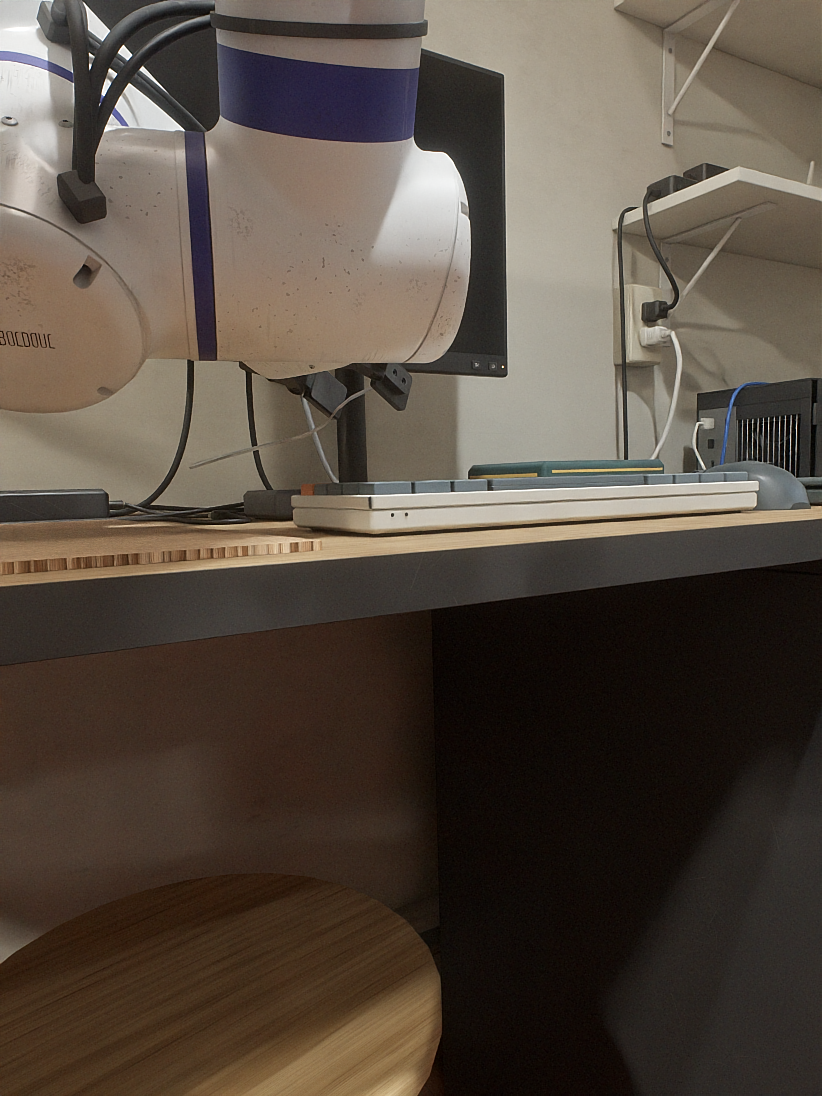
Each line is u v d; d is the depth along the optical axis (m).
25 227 0.295
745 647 0.572
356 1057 0.442
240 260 0.338
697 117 1.299
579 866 0.739
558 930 0.771
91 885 0.867
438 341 0.386
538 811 0.783
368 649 1.033
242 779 0.951
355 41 0.308
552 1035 0.792
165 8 0.332
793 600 0.538
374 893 1.062
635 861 0.678
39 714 0.828
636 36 1.216
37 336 0.327
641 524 0.433
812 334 1.504
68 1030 0.474
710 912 0.617
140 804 0.889
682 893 0.638
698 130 1.302
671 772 0.638
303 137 0.323
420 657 1.078
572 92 1.157
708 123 1.313
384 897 1.071
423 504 0.395
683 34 1.260
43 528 0.496
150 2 0.671
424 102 0.815
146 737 0.888
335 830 1.024
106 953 0.548
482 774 0.860
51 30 0.365
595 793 0.713
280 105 0.318
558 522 0.478
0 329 0.322
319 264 0.347
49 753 0.836
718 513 0.518
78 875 0.859
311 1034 0.461
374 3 0.304
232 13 0.312
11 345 0.328
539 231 1.141
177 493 0.889
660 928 0.661
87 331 0.329
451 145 0.835
